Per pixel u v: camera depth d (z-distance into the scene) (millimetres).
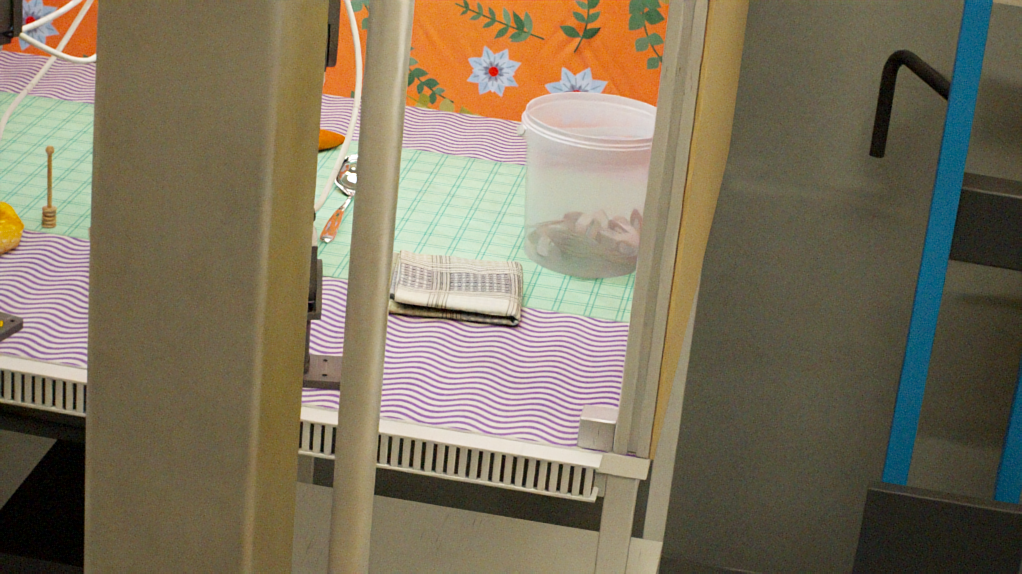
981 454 3677
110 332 1050
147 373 1054
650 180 2249
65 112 3244
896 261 3584
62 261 2712
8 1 2411
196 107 999
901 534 3384
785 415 3720
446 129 3340
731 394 3725
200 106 998
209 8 980
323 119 3328
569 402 2479
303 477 3925
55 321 2542
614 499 2400
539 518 3880
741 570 3836
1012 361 3607
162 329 1044
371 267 1051
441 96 3415
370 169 1033
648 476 3810
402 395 2452
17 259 2704
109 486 1081
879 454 3713
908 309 3610
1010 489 3360
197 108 999
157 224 1024
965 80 3145
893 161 3524
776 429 3732
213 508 1074
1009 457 3342
